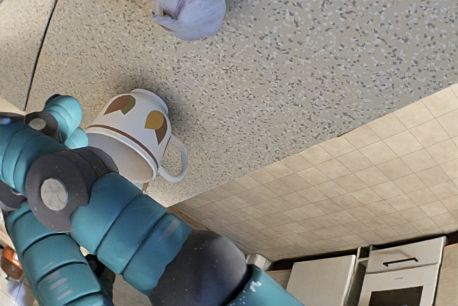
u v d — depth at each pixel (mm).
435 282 1606
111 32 309
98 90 389
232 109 344
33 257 78
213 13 223
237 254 77
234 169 430
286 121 333
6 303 1727
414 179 1540
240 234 2678
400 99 267
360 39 238
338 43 248
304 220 2180
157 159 339
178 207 2644
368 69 256
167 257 71
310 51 262
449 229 1762
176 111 375
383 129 1368
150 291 72
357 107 290
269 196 2077
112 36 313
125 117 324
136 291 4139
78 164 72
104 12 291
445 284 1563
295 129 338
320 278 2324
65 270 78
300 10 236
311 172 1757
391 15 214
